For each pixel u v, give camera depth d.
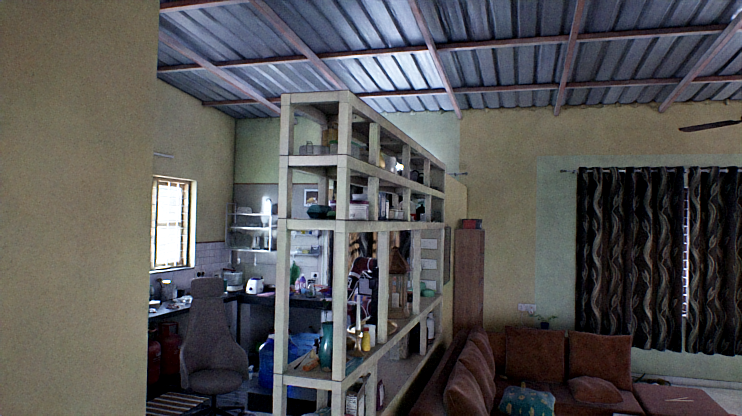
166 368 5.596
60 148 0.810
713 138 5.914
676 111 6.036
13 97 0.732
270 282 7.511
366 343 2.472
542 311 6.411
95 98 0.876
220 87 6.375
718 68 5.066
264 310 7.193
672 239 5.941
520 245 6.512
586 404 4.034
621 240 6.139
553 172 6.422
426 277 4.558
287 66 5.540
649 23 4.174
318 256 7.302
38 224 0.775
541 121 6.482
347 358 2.282
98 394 0.891
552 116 6.445
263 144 7.620
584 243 6.148
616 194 6.060
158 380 5.635
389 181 2.682
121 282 0.941
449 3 4.028
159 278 6.098
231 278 7.013
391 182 2.748
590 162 6.299
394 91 6.167
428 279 4.552
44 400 0.788
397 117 7.033
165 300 5.923
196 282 4.687
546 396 3.795
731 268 5.697
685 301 6.091
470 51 4.923
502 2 3.971
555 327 6.361
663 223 5.906
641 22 4.185
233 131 7.719
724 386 5.797
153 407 4.843
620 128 6.210
